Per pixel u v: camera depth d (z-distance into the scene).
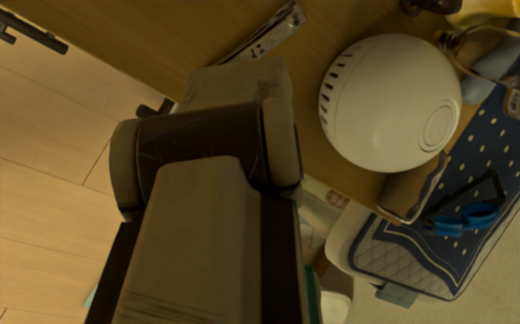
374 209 0.475
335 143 0.344
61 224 1.209
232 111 0.068
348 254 0.601
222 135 0.066
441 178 0.635
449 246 0.727
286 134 0.064
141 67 0.285
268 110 0.067
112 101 1.149
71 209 1.207
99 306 0.053
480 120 0.628
